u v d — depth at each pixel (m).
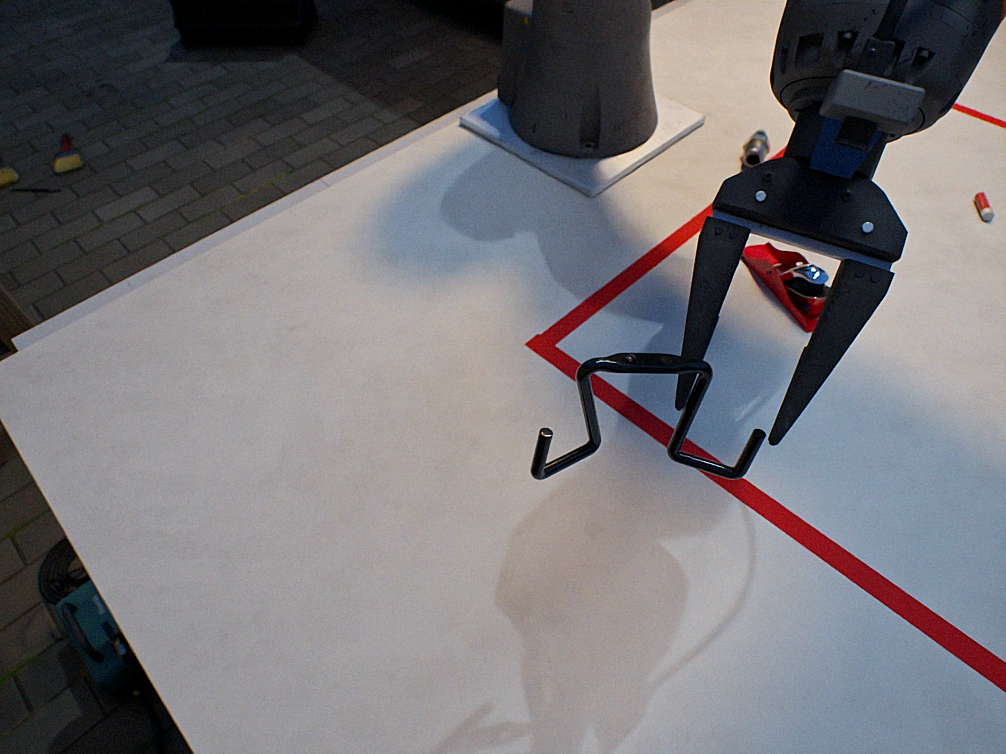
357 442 0.668
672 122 1.020
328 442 0.669
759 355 0.736
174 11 2.643
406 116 2.402
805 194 0.342
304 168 2.200
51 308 1.795
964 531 0.599
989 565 0.578
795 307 0.763
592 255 0.845
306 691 0.520
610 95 0.909
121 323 0.778
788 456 0.652
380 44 2.773
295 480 0.641
